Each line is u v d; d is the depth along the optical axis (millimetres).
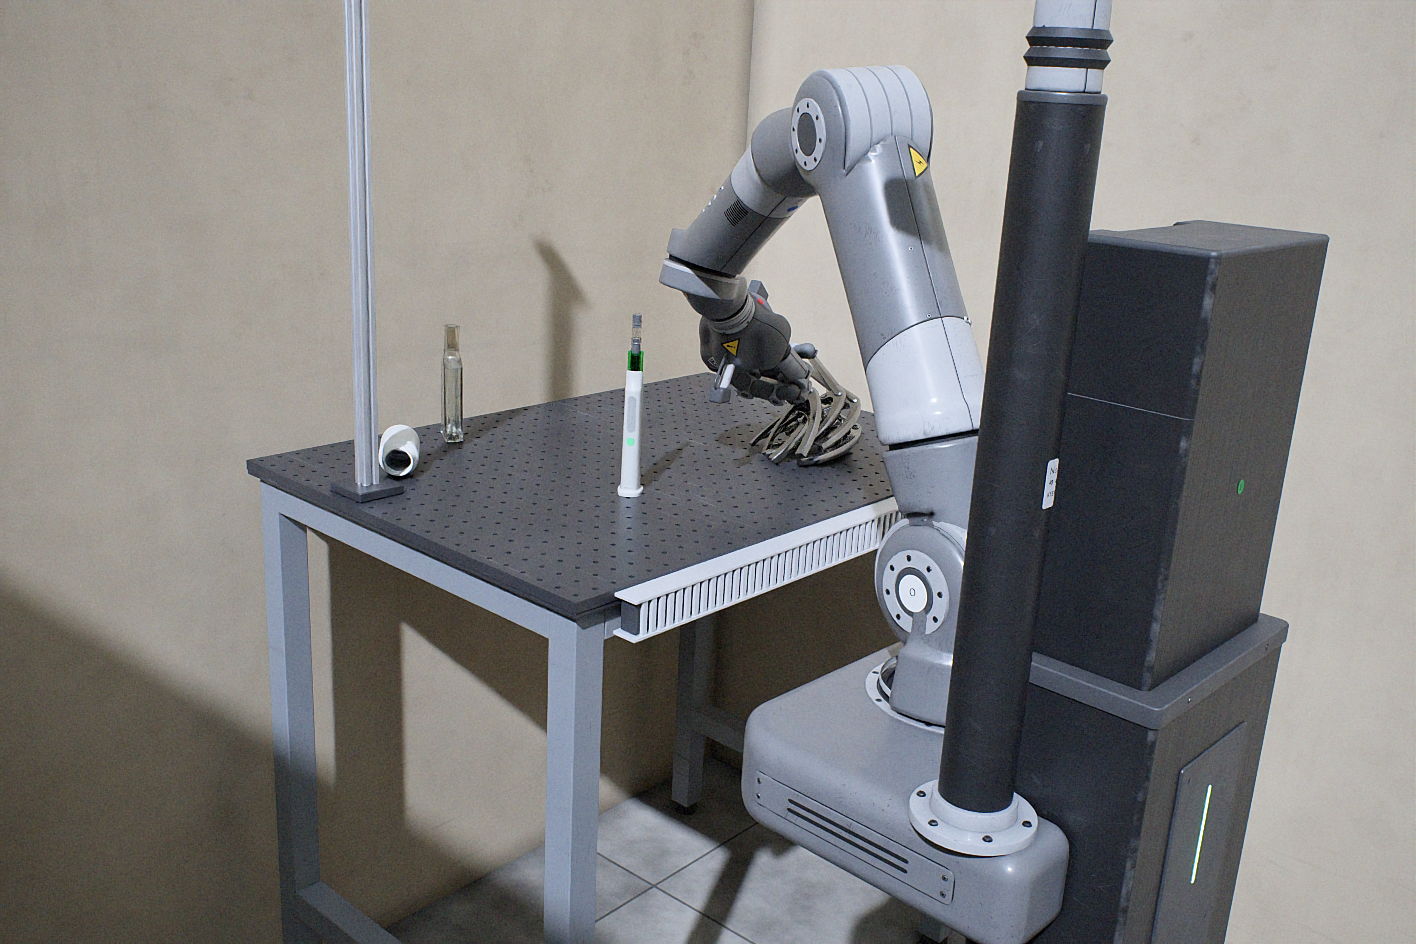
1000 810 899
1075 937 938
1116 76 1838
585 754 1325
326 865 1940
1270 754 1875
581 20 1940
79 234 1462
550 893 1379
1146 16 1796
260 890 1859
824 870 2269
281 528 1629
